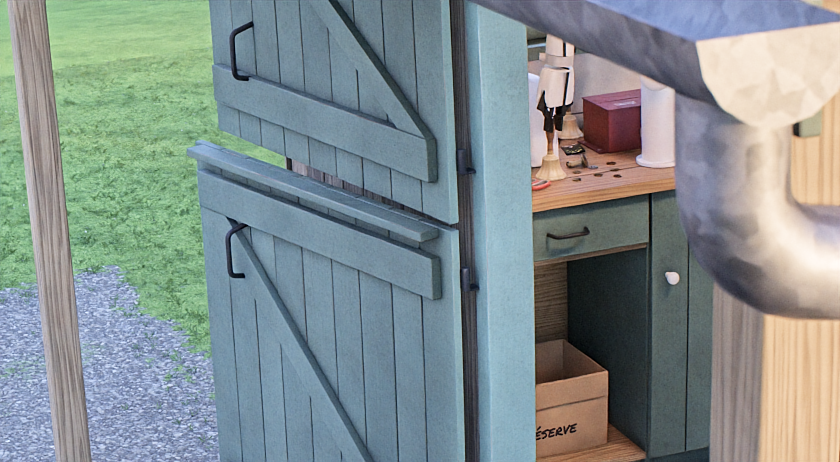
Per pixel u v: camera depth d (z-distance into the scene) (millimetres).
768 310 1284
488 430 4344
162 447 6005
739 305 1646
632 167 5183
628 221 5100
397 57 4249
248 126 4972
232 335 5170
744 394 1659
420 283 4301
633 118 5303
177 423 6167
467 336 4405
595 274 5509
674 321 5219
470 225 4283
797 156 1570
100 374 6627
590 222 5079
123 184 8736
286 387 4980
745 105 1185
